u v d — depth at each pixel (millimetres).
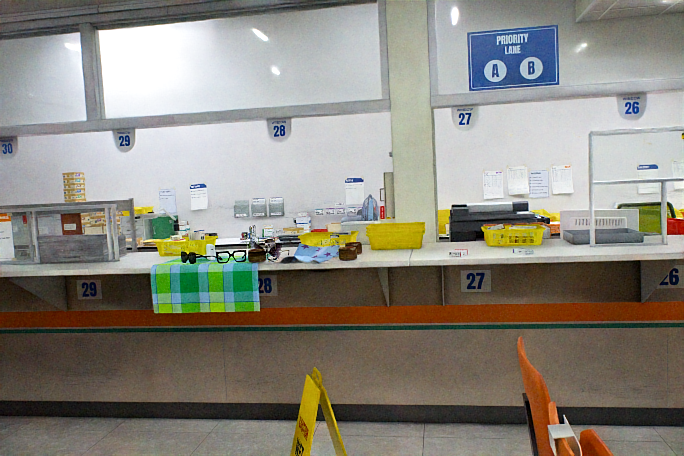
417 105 3739
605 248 2858
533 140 6456
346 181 6814
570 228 3664
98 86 4126
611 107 6304
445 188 6646
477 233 4682
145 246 6607
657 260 2883
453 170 6616
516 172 6510
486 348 3297
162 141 7127
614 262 3154
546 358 3250
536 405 1597
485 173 6562
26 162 7433
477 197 6599
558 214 6462
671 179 2840
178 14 3971
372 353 3402
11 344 3767
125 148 4134
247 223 7043
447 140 6600
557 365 3244
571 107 6367
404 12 3705
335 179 6834
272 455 3075
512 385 3291
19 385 3782
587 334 3206
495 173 6545
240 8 3907
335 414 3462
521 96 3622
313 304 3433
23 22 4116
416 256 2916
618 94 3585
